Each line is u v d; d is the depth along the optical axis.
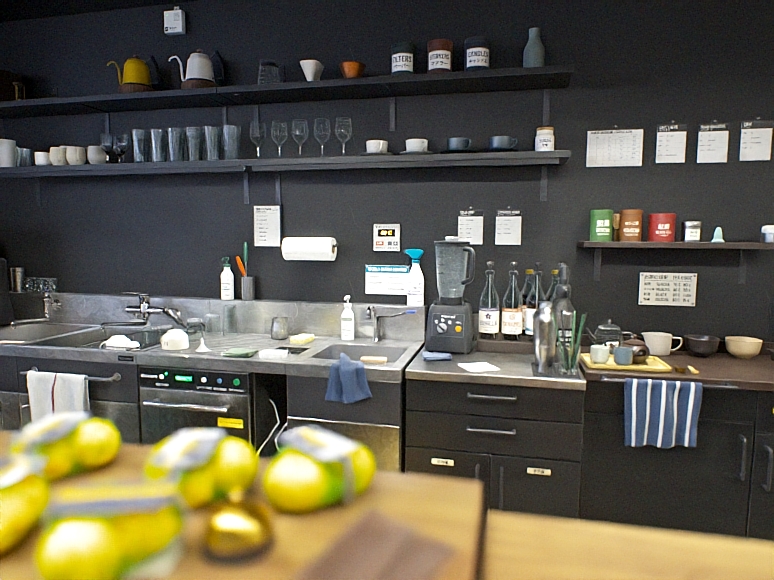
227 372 1.984
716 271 2.120
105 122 2.666
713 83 2.059
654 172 2.136
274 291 2.555
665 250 2.154
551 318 1.820
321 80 2.189
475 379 1.773
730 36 2.031
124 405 2.097
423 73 2.301
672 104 2.098
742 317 2.115
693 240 1.961
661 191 2.137
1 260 2.626
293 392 1.931
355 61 2.201
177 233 2.642
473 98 2.265
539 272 2.070
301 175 2.469
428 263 2.376
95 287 2.780
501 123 2.249
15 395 2.215
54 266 2.825
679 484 1.801
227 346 2.201
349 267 2.460
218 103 2.460
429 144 2.325
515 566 0.646
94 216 2.740
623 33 2.112
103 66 2.645
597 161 2.176
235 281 2.596
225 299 2.546
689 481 1.793
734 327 2.124
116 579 0.537
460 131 2.290
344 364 1.863
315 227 2.478
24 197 2.826
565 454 1.749
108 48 2.630
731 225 2.092
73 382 2.064
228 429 2.005
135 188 2.671
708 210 2.105
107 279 2.759
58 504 0.545
